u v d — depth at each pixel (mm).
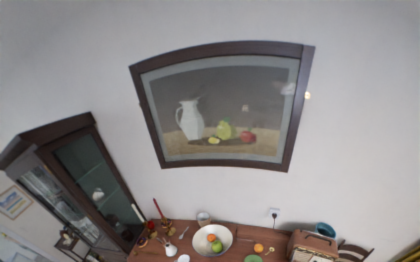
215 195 891
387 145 372
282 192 794
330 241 725
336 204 767
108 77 250
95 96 299
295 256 851
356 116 333
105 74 237
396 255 995
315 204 813
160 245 973
